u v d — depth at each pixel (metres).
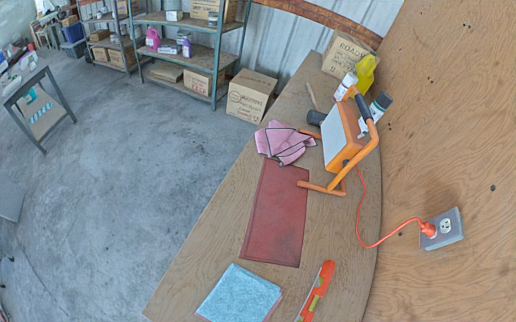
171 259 1.085
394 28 0.832
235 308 0.305
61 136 1.377
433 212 0.297
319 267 0.389
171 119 1.760
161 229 1.183
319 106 0.756
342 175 0.420
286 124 0.642
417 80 0.518
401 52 0.697
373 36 1.177
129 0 1.081
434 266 0.219
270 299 0.326
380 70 0.967
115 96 1.829
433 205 0.305
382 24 1.044
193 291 0.318
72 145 1.359
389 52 0.870
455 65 0.281
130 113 1.716
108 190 1.235
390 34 0.895
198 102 1.966
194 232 0.390
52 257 0.788
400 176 0.495
